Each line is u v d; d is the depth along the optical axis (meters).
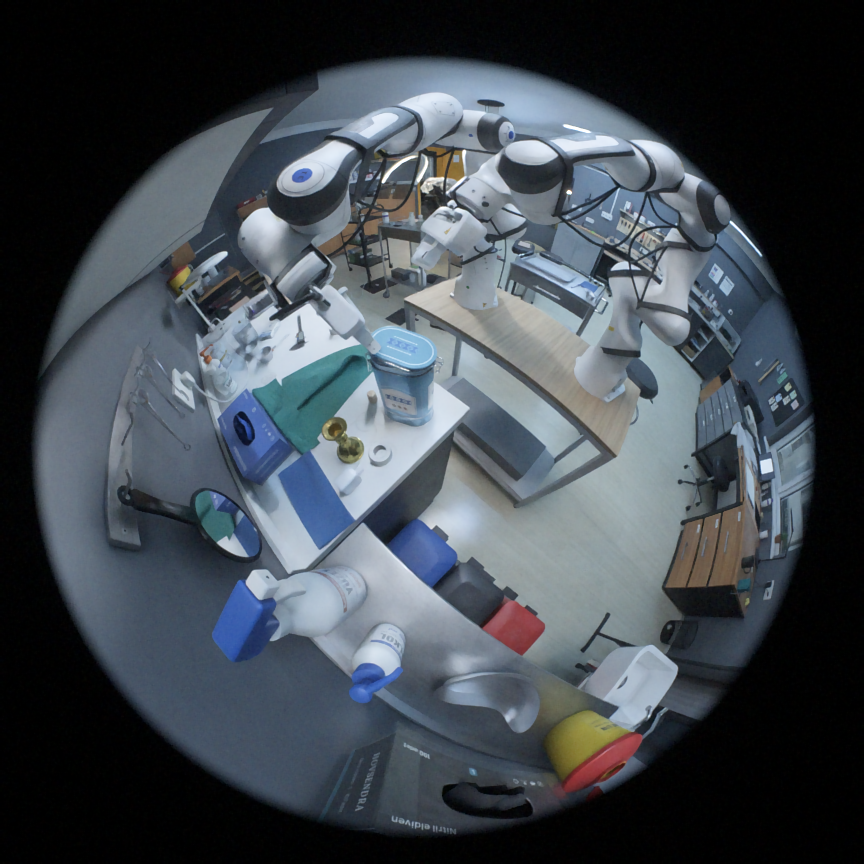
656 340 2.139
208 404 0.507
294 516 0.431
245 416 0.504
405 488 0.613
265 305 0.784
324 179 0.114
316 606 0.163
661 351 2.032
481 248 0.523
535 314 0.729
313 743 0.068
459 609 0.765
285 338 0.660
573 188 1.617
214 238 1.348
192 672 0.053
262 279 0.543
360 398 0.545
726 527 0.553
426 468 0.643
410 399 0.417
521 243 1.460
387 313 2.061
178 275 0.466
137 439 0.156
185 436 0.305
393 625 0.265
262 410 0.490
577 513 1.263
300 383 0.566
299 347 0.634
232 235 1.542
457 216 0.253
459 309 0.727
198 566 0.163
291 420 0.519
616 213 1.485
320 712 0.116
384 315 2.048
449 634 0.262
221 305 1.114
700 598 0.542
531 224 2.834
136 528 0.093
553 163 0.098
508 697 0.202
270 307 0.783
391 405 0.460
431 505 1.324
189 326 0.676
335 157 0.099
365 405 0.536
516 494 1.202
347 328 0.246
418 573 0.830
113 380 0.116
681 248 0.127
